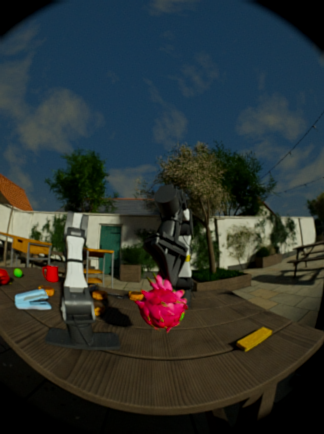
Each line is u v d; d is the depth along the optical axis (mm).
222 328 265
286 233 4704
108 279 3675
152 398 57
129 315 400
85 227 450
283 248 4568
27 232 4352
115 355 170
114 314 393
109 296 587
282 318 181
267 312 258
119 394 59
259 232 4756
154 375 117
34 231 4446
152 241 286
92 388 58
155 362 158
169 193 305
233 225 4799
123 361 153
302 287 1067
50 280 591
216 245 4494
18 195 5904
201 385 76
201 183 3310
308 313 437
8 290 252
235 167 5811
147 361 161
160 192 318
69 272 282
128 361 156
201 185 3433
